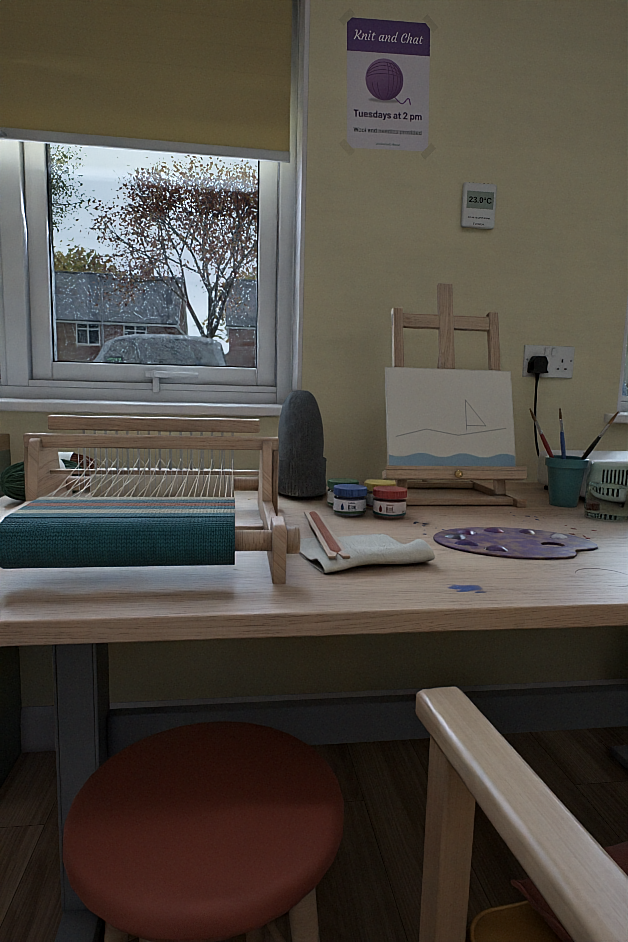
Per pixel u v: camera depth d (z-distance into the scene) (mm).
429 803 545
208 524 684
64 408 1421
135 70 1440
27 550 646
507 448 1244
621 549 888
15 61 1402
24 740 1538
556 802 411
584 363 1629
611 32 1515
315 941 729
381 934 1053
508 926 566
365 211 1490
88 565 669
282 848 660
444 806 516
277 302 1658
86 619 575
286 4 1471
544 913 521
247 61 1474
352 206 1484
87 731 985
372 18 1430
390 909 1105
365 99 1453
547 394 1626
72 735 982
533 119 1518
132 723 1053
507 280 1566
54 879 1151
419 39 1451
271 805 715
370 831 1299
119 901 601
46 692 1544
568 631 1737
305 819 705
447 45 1463
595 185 1564
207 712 1070
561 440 1264
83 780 996
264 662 1617
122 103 1446
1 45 1395
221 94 1475
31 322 1574
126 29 1428
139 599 629
